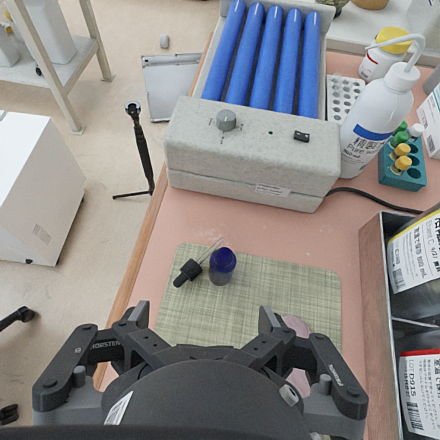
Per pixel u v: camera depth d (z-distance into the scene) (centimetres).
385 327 32.5
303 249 42.0
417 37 30.9
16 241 95.4
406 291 34.0
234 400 7.8
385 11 77.6
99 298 115.7
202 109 38.8
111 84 175.0
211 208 44.3
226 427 6.8
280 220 44.0
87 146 151.5
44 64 121.0
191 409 7.3
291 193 40.6
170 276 38.7
